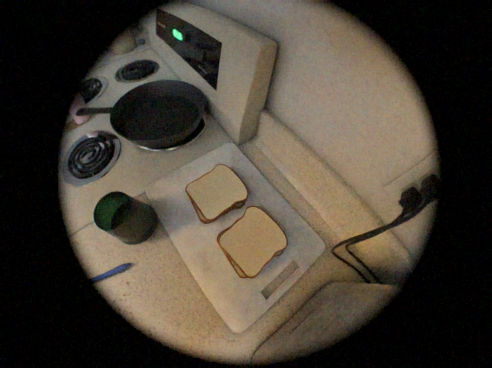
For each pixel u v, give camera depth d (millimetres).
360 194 314
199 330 258
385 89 197
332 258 349
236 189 366
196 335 253
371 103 222
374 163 262
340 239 372
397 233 278
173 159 427
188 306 277
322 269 335
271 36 297
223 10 352
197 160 422
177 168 415
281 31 274
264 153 471
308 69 276
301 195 418
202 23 358
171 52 556
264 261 300
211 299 280
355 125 259
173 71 630
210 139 474
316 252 343
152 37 654
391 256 286
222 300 281
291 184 431
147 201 365
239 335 262
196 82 498
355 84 227
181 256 311
